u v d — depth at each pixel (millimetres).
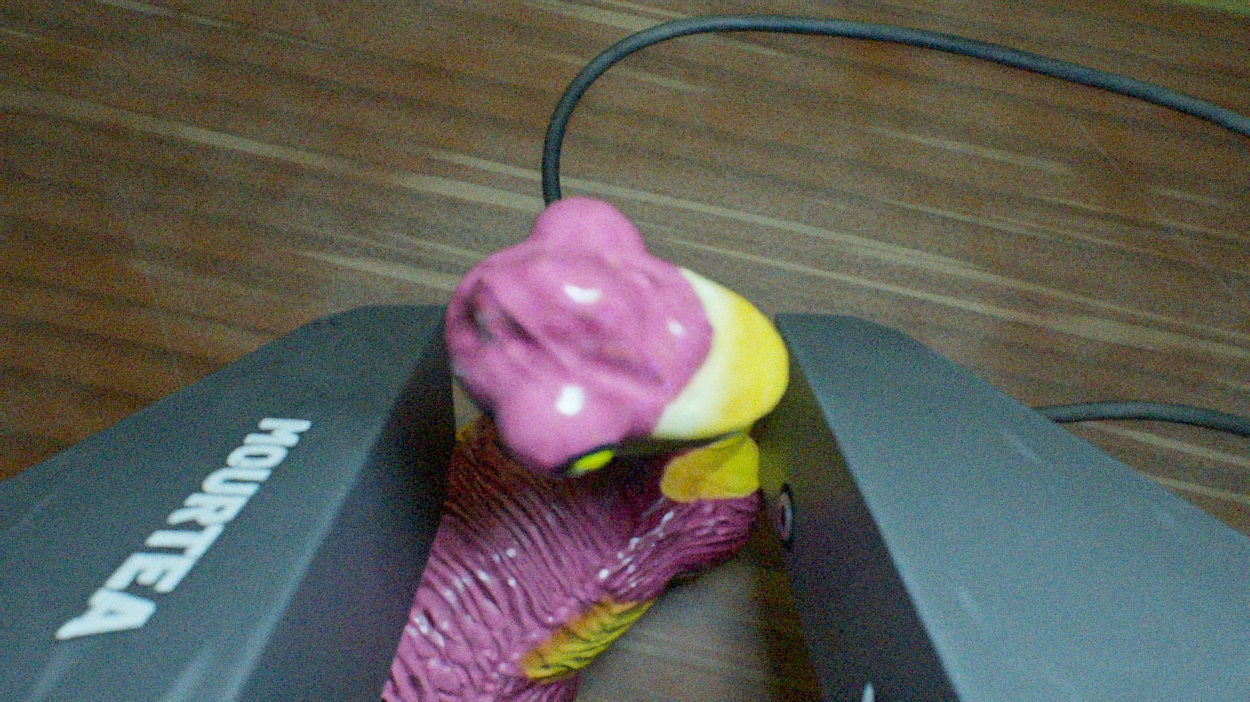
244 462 68
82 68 195
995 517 65
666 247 186
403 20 199
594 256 52
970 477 70
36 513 62
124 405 176
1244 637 54
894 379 88
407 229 186
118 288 182
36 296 182
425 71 196
